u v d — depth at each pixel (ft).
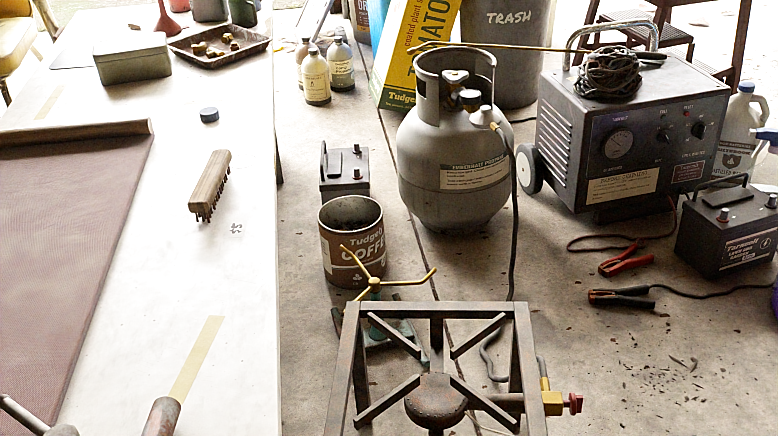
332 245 5.445
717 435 4.328
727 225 5.272
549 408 3.625
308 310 5.467
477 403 3.382
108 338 3.157
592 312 5.295
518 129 7.804
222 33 6.413
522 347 3.668
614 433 4.376
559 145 6.073
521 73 7.976
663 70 6.086
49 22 6.673
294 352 5.095
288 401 4.716
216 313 3.263
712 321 5.154
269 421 2.724
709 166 6.129
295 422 4.567
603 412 4.515
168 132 4.848
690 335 5.047
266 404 2.796
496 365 4.896
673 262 5.742
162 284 3.461
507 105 8.188
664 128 5.766
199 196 3.829
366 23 10.019
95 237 3.735
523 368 3.546
